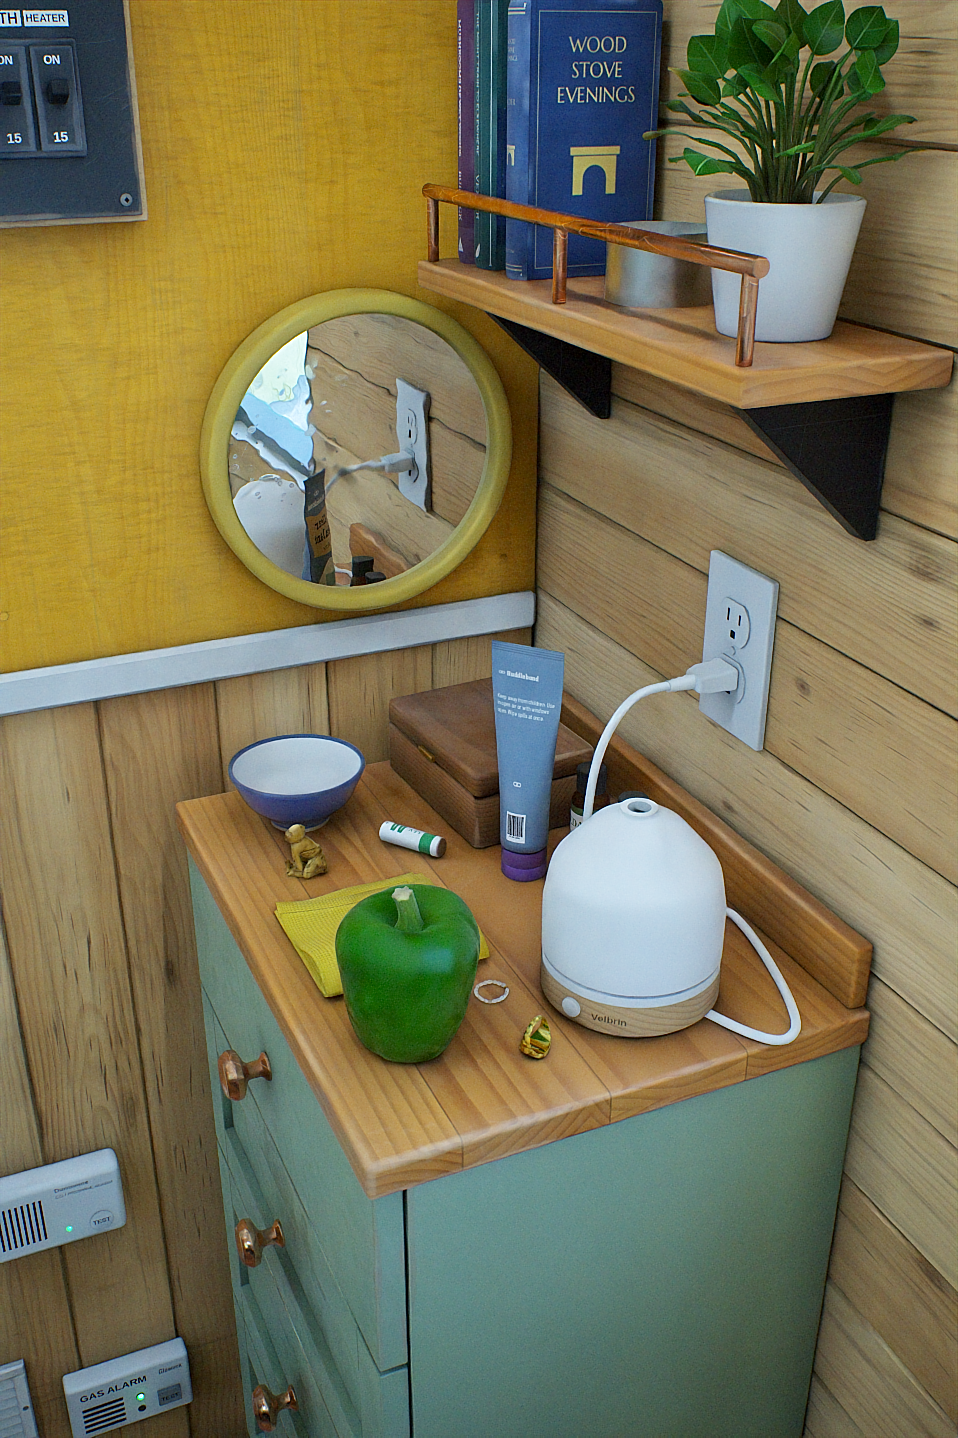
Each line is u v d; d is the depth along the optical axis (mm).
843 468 744
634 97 869
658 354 709
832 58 737
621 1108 792
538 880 984
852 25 659
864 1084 877
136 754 1102
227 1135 1168
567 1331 862
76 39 864
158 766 1114
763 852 936
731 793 960
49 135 873
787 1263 928
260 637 1096
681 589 973
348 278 1021
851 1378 950
